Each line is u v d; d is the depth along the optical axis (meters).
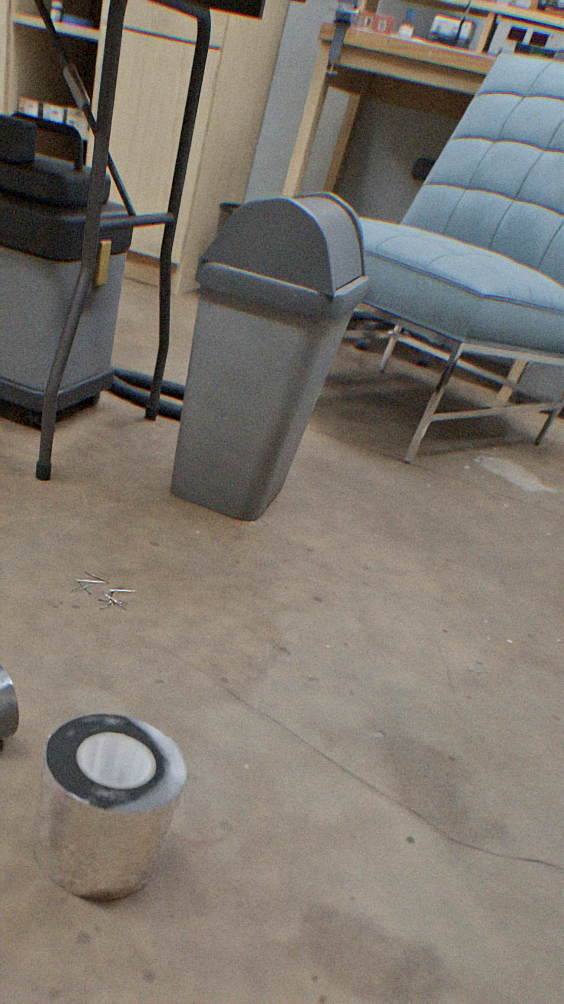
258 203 1.091
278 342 1.202
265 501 1.443
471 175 1.944
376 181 2.782
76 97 1.230
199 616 1.162
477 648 1.240
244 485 1.389
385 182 2.772
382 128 2.684
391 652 1.182
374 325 2.632
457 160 1.970
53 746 0.693
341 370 2.420
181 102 2.451
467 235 1.970
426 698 1.104
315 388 1.353
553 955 0.791
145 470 1.543
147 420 1.764
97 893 0.739
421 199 2.059
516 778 1.002
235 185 2.865
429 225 2.045
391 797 0.931
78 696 0.971
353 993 0.716
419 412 2.217
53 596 1.134
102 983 0.681
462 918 0.807
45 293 1.401
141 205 2.688
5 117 1.283
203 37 1.232
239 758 0.935
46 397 1.315
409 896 0.817
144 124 2.534
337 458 1.796
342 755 0.974
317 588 1.295
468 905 0.822
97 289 1.507
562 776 1.023
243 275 1.154
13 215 1.334
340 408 2.105
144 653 1.065
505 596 1.402
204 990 0.692
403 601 1.315
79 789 0.660
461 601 1.355
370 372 2.466
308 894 0.796
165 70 2.419
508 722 1.096
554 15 2.108
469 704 1.113
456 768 0.995
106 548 1.271
